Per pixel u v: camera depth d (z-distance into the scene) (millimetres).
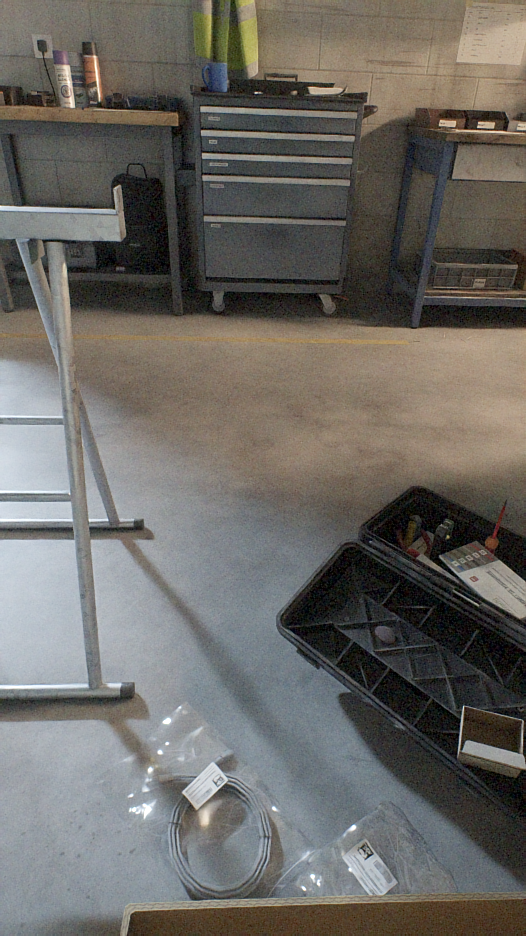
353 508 1421
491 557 1064
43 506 1382
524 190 2791
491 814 817
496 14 2387
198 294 2911
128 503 1405
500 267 2493
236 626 1090
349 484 1510
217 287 2532
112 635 1061
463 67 2489
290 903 481
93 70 2359
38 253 758
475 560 1063
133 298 2814
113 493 1438
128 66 2432
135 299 2802
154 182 2468
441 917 510
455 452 1671
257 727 917
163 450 1621
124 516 1361
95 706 937
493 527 1104
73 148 2598
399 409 1894
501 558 1116
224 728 913
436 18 2386
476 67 2491
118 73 2444
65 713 925
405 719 876
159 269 2626
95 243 2556
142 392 1931
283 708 947
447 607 943
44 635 1056
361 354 2297
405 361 2251
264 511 1398
